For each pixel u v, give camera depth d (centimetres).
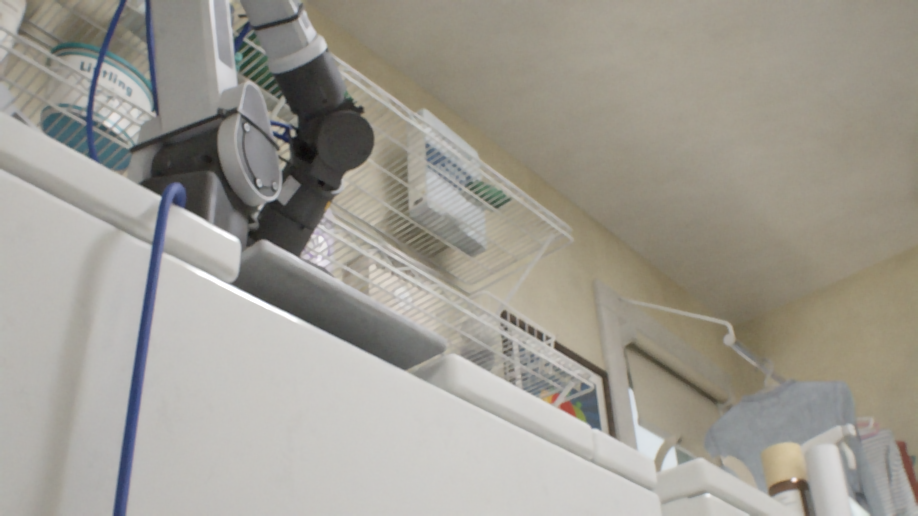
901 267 306.7
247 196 64.7
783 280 322.8
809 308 327.3
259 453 47.1
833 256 310.9
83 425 40.4
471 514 57.3
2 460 36.9
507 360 199.9
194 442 44.4
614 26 230.1
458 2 224.5
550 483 64.9
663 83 246.0
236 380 48.0
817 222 295.3
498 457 61.7
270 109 176.2
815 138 262.5
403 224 215.4
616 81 245.8
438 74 244.2
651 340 277.9
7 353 39.0
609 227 298.1
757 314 341.2
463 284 223.5
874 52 234.3
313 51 86.7
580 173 276.6
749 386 333.2
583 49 236.6
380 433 54.3
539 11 226.6
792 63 238.7
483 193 198.6
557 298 254.9
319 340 53.7
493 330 179.0
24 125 44.5
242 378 48.3
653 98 250.7
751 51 235.8
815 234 300.6
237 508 44.7
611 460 72.5
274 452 47.9
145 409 43.1
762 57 237.4
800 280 322.9
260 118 67.7
